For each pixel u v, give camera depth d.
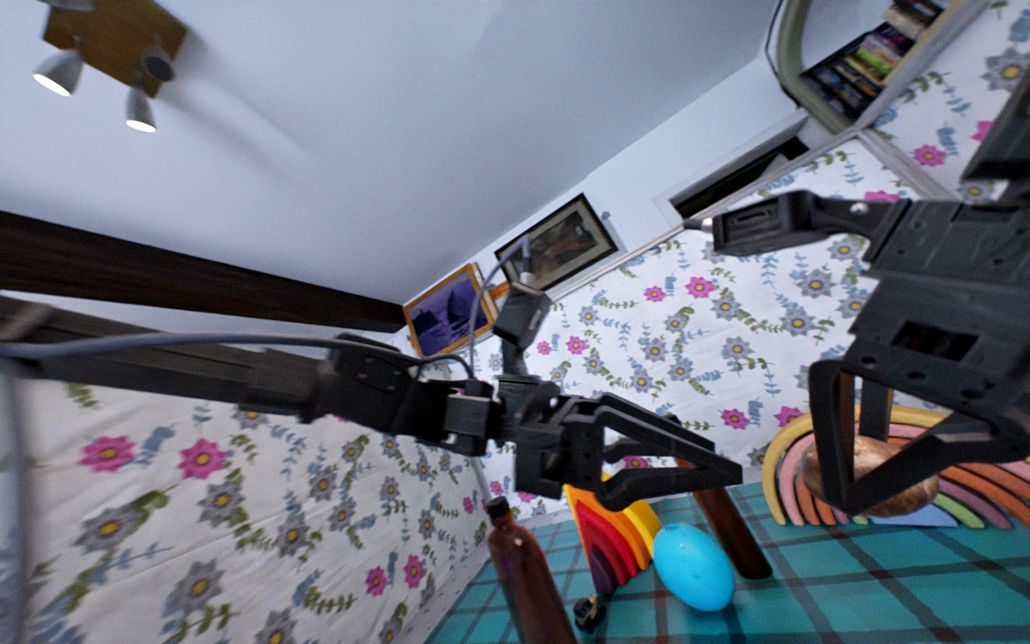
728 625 0.340
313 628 0.489
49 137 0.902
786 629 0.311
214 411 0.518
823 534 0.410
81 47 0.760
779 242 0.180
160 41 0.795
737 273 0.732
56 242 1.088
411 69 1.088
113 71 0.816
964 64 0.465
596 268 1.936
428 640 0.528
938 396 0.108
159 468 0.435
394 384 0.226
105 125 0.923
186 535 0.426
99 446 0.401
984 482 0.329
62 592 0.333
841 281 0.641
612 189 1.926
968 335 0.105
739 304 0.723
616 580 0.474
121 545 0.378
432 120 1.287
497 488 0.983
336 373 0.201
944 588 0.289
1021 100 0.104
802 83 1.484
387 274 2.210
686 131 1.758
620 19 1.196
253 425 0.555
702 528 0.527
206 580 0.421
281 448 0.575
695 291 0.771
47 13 0.699
